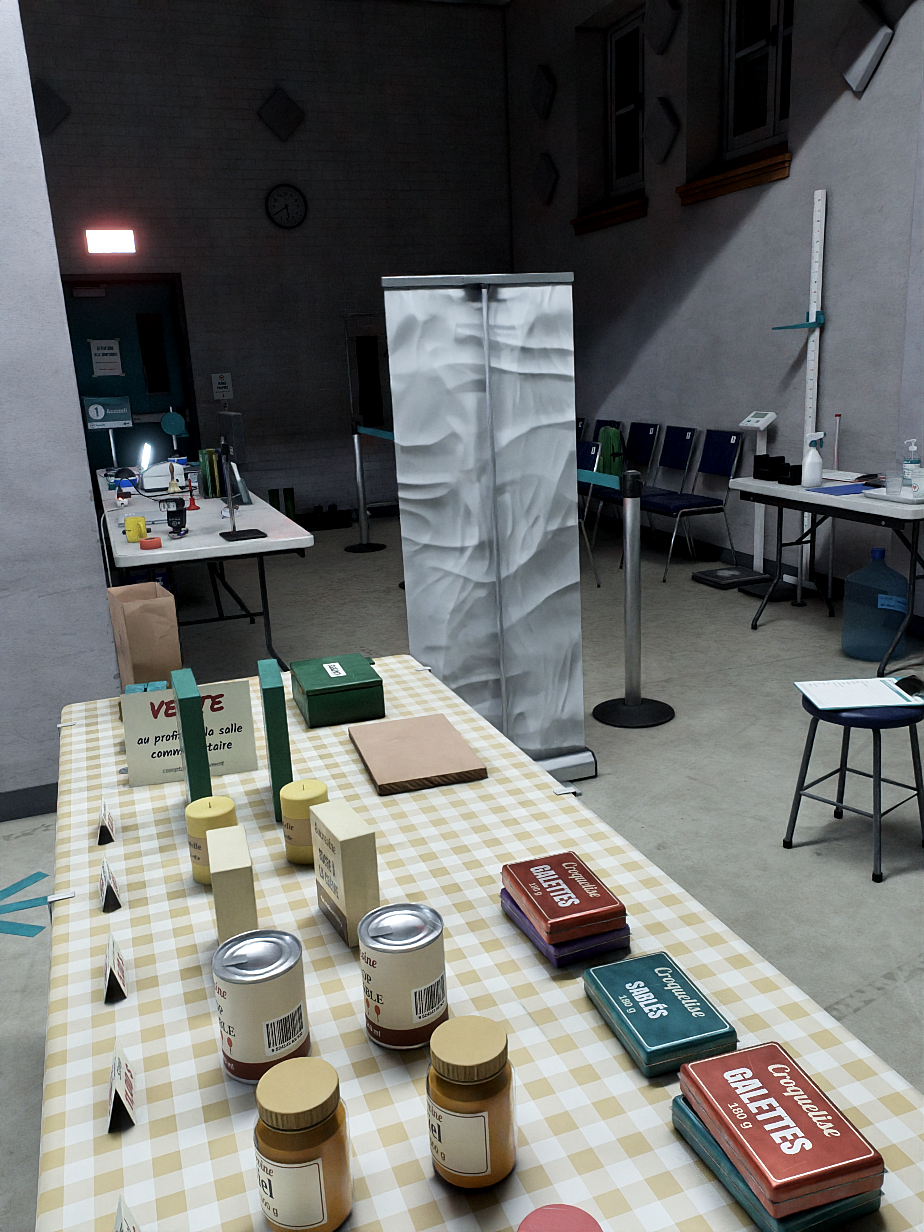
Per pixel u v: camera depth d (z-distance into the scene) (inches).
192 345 331.13
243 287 332.56
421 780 64.63
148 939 49.45
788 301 226.83
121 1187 34.76
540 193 328.10
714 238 249.24
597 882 47.84
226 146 321.66
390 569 275.70
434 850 56.71
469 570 125.74
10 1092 82.95
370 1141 36.11
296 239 334.93
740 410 248.36
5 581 126.33
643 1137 35.68
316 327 343.35
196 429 337.04
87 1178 35.23
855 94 200.94
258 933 41.26
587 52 302.19
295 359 343.31
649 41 259.33
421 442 120.22
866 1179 31.29
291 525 170.93
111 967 44.43
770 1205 30.66
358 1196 33.82
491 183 352.98
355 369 351.00
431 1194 33.75
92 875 55.98
